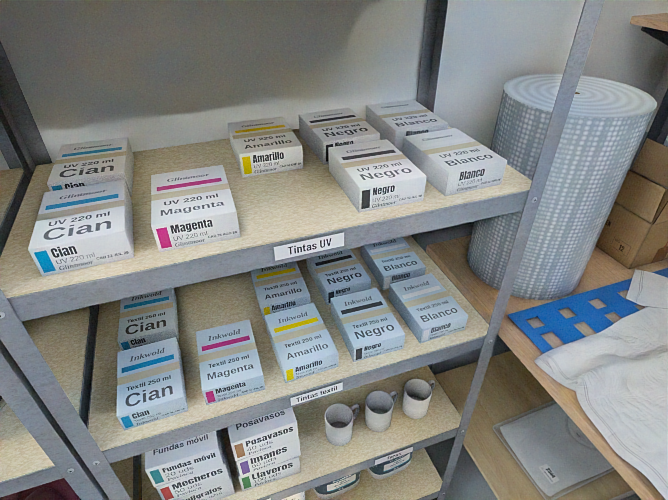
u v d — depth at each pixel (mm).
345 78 1054
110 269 649
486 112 1248
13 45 808
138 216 764
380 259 1231
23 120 875
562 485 1452
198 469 1043
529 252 1118
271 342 1046
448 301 1095
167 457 1001
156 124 970
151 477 1002
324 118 988
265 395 942
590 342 1029
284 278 1169
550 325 1114
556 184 998
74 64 856
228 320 1118
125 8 833
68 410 754
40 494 1059
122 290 658
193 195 720
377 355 1023
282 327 1030
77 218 667
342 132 924
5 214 778
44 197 718
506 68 1188
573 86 719
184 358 1023
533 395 1751
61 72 857
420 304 1087
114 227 647
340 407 1285
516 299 1200
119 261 664
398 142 948
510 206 838
